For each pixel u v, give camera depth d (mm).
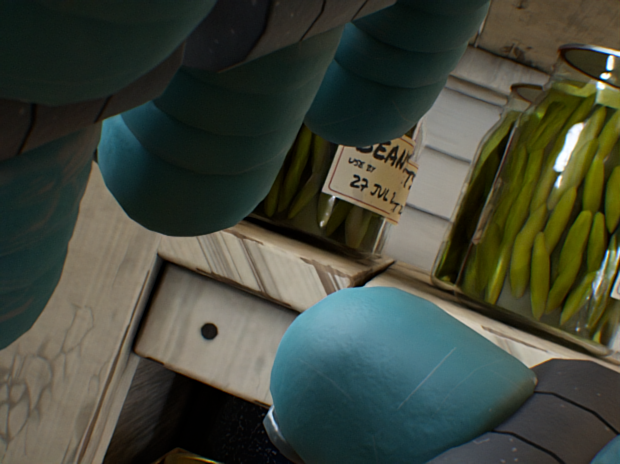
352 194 529
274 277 378
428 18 90
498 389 92
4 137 54
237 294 388
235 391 388
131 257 383
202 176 82
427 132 1283
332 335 97
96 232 385
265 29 66
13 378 388
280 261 378
